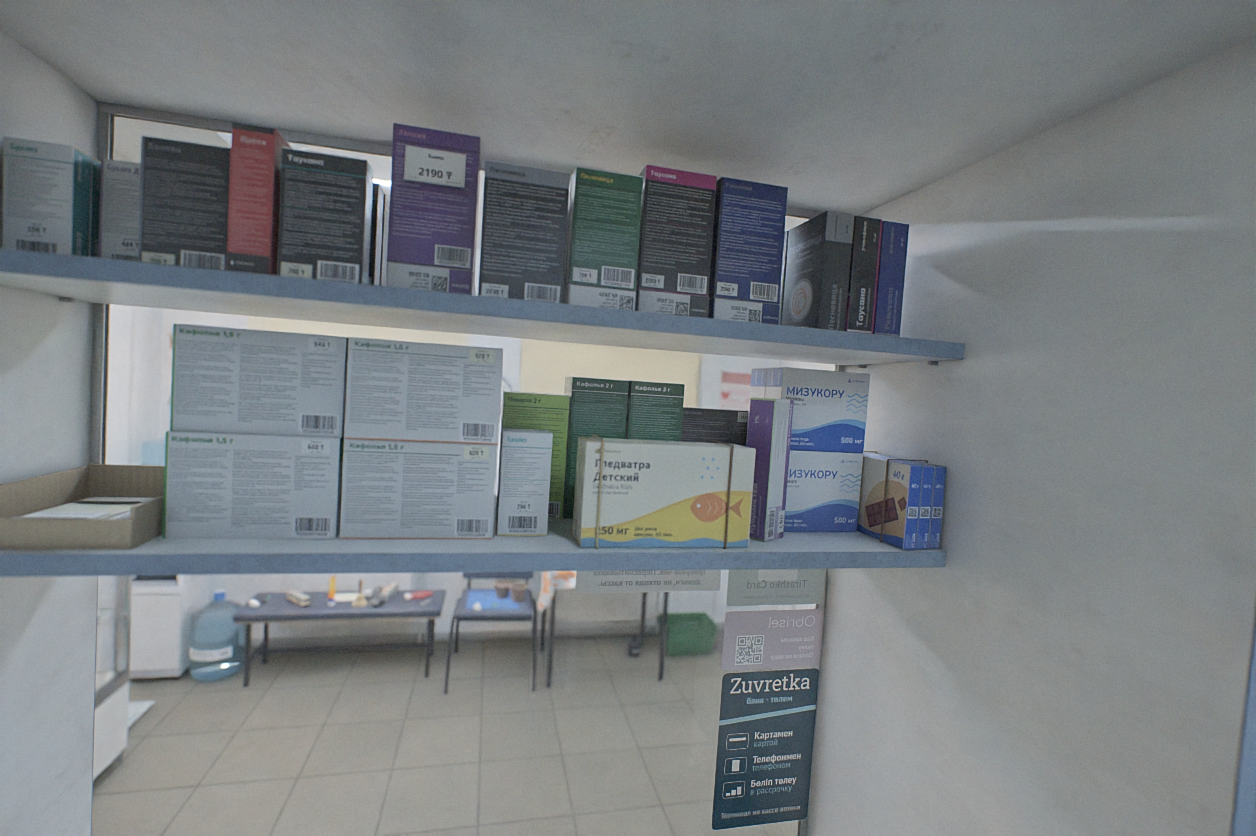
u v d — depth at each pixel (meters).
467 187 0.493
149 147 0.429
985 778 0.499
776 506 0.553
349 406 0.459
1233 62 0.355
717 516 0.509
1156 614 0.380
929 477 0.550
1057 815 0.436
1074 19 0.341
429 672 3.509
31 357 0.473
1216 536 0.351
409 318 0.496
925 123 0.476
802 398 0.590
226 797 2.387
